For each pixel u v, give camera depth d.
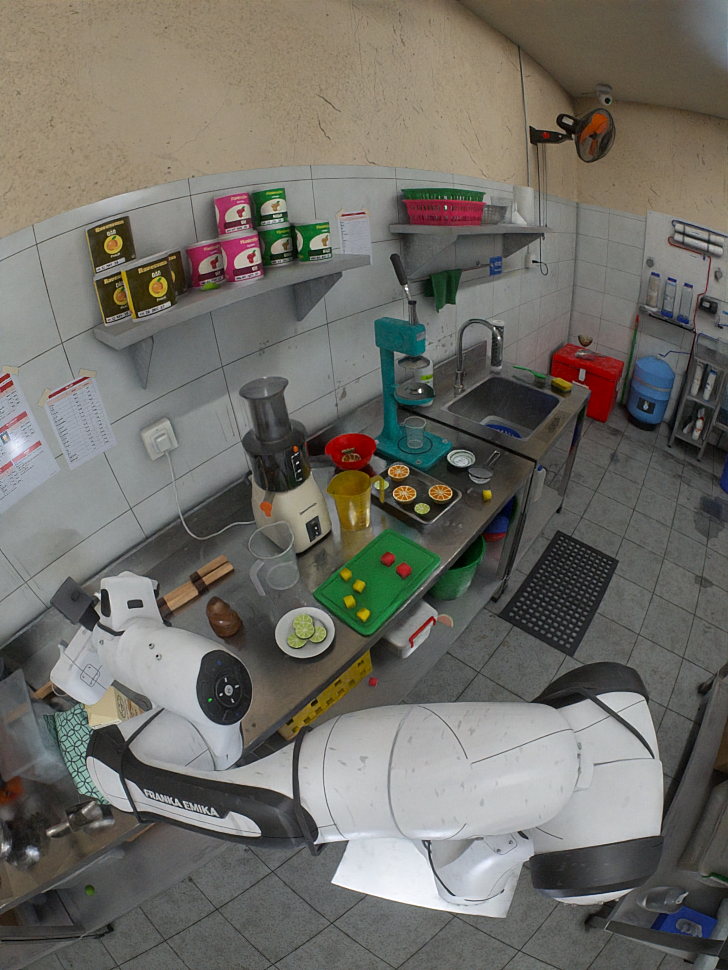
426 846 0.511
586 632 1.620
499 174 1.606
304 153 0.901
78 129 0.451
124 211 0.652
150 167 0.635
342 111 0.890
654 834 0.138
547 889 0.143
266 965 0.573
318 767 0.214
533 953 0.542
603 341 3.086
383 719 0.241
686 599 1.624
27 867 0.332
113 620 0.350
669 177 1.784
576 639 1.598
